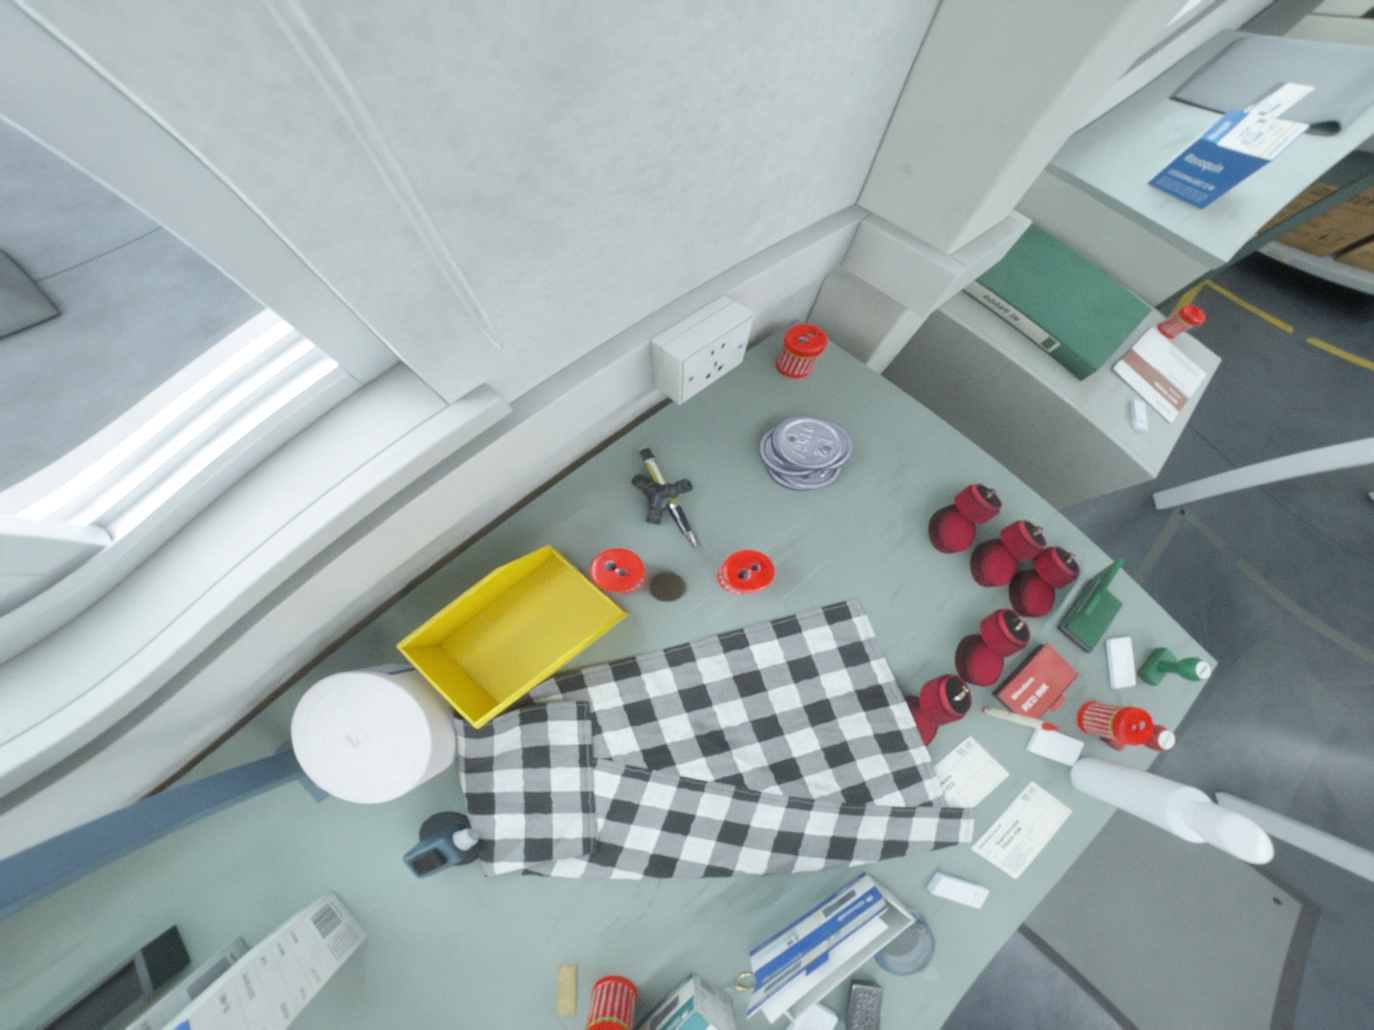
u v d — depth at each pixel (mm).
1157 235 637
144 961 339
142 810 252
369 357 301
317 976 310
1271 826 969
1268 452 1431
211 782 301
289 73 110
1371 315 1665
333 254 170
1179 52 683
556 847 385
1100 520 1332
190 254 1760
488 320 209
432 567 509
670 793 414
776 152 296
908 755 410
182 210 153
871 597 475
